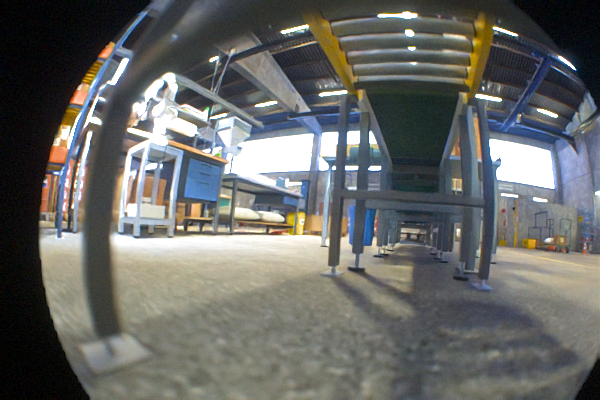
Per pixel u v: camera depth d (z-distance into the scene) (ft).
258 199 14.022
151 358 0.610
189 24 0.298
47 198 4.521
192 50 0.343
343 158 2.772
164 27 0.470
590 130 17.891
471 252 3.417
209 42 0.332
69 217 3.792
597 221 20.426
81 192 7.536
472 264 3.407
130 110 0.511
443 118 3.204
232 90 41.359
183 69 0.407
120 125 0.491
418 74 2.234
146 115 4.698
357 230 3.226
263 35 26.610
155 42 0.475
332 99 43.573
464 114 2.727
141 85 0.413
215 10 0.269
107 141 0.457
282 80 36.374
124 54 5.409
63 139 1.723
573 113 22.452
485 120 2.218
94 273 0.457
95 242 0.465
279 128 56.901
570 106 21.095
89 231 0.440
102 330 0.454
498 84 27.838
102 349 0.477
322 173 53.509
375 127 3.795
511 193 40.418
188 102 42.778
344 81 2.455
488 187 2.241
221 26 0.290
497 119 30.044
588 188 23.059
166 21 0.457
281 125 55.434
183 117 7.770
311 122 48.304
